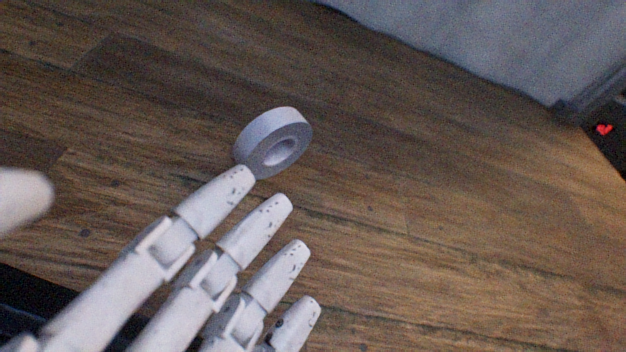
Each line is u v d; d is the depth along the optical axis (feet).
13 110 0.822
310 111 1.326
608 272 1.398
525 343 0.965
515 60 2.442
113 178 0.808
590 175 2.061
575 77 2.524
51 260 0.642
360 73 1.736
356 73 1.718
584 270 1.337
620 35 2.282
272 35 1.635
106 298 0.266
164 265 0.326
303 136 0.947
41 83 0.910
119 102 0.974
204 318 0.331
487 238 1.227
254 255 0.390
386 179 1.225
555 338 1.025
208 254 0.366
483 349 0.895
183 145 0.961
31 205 0.184
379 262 0.956
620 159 3.542
